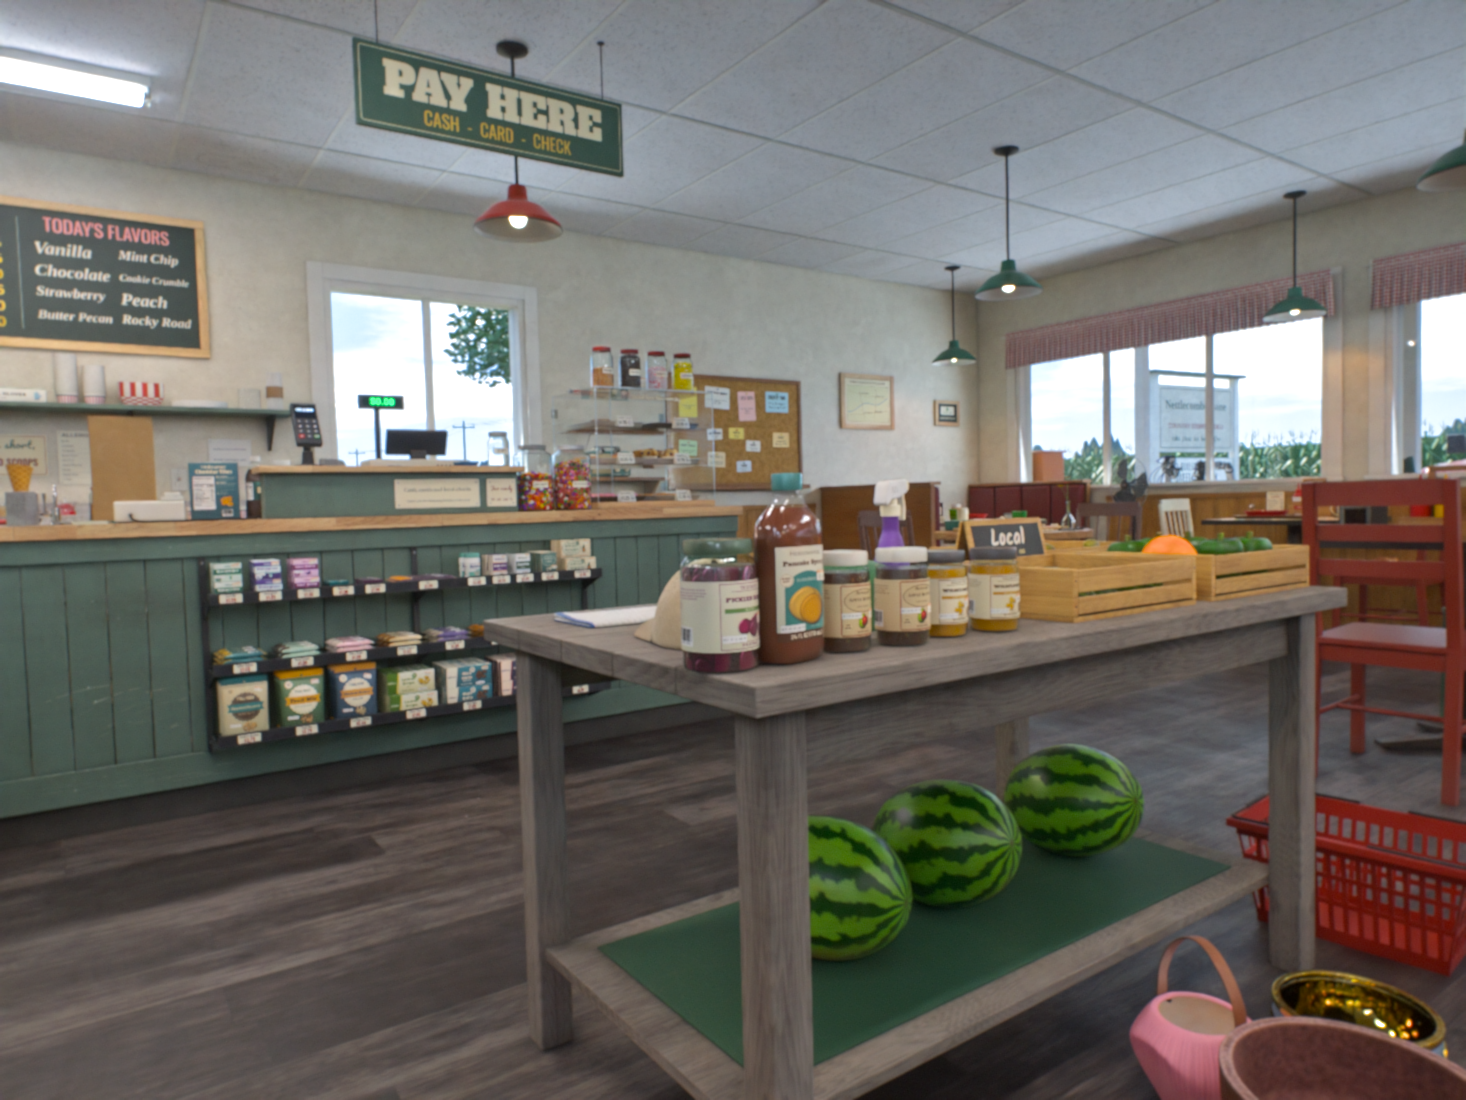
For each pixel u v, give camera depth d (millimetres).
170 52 3584
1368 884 1843
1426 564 2744
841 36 3600
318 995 1813
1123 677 1465
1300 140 4803
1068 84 4074
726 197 5456
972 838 1601
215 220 4884
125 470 3071
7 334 4391
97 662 2766
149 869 2488
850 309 7427
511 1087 1508
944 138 4649
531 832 1599
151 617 2842
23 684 2667
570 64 3768
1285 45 3769
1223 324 6469
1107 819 1812
